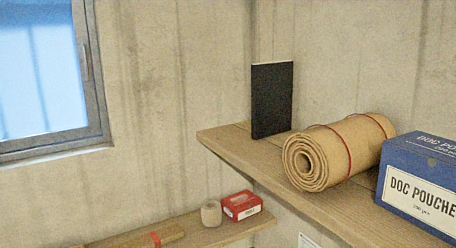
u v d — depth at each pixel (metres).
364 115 0.627
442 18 0.503
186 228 0.971
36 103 0.810
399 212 0.468
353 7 0.662
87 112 0.877
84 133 0.887
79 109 0.874
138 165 0.927
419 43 0.549
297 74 0.864
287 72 0.846
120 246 0.859
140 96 0.879
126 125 0.879
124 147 0.891
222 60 0.988
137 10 0.816
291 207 0.996
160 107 0.919
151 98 0.898
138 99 0.878
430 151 0.427
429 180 0.415
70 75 0.840
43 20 0.770
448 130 0.528
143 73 0.867
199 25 0.918
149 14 0.835
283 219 1.048
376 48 0.632
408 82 0.583
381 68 0.630
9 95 0.770
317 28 0.768
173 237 0.910
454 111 0.513
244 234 0.952
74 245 0.880
